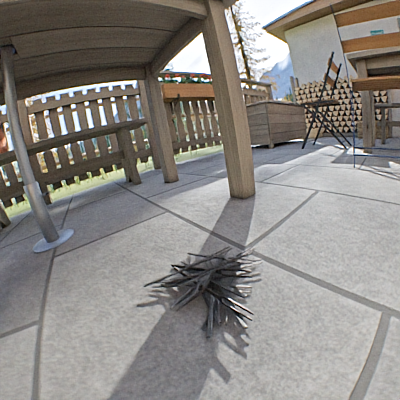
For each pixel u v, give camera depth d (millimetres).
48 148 963
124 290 280
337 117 2486
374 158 824
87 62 610
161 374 142
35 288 289
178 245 398
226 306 209
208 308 225
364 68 775
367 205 372
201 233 432
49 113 1160
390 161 709
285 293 219
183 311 226
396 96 1680
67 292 279
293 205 476
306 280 229
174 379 136
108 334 195
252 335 173
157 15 435
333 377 99
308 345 140
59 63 525
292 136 2156
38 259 411
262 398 103
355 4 1416
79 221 681
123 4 285
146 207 696
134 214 644
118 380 133
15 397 86
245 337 172
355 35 1734
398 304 131
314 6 1805
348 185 525
